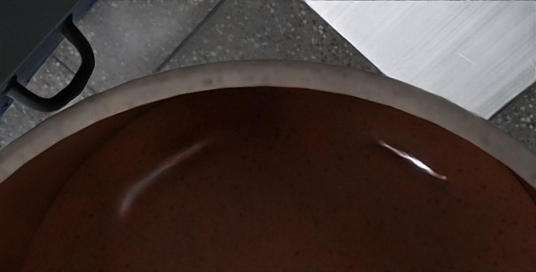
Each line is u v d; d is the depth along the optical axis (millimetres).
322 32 1680
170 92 142
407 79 538
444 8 516
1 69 1098
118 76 1828
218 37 1738
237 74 141
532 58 514
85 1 1346
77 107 143
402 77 539
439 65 530
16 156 143
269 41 1714
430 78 534
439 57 528
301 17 1679
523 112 1640
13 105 1922
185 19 1741
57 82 1871
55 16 1155
